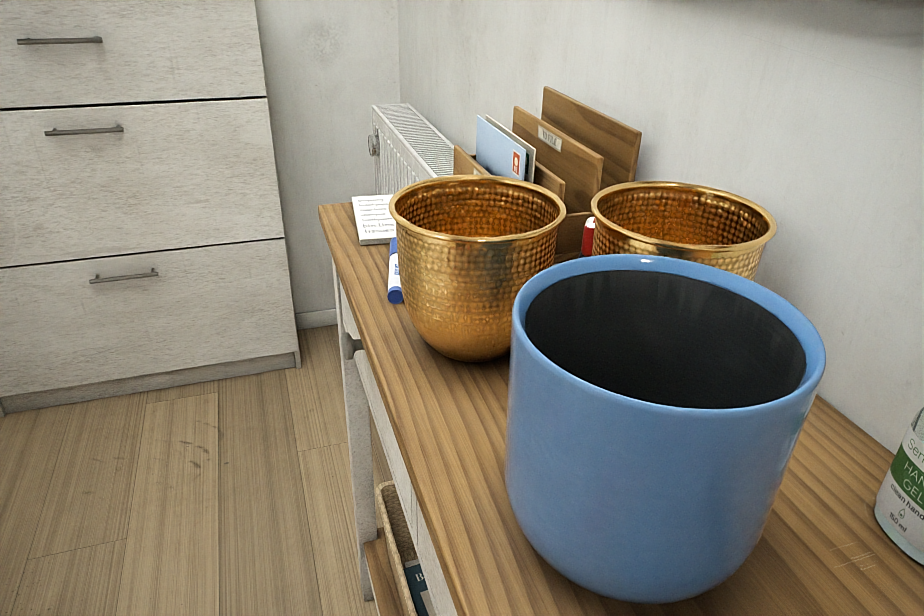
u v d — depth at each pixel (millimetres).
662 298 421
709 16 631
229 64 1496
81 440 1680
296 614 1268
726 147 633
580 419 305
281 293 1813
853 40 488
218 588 1314
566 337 428
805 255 559
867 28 476
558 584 392
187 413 1781
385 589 1126
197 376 1889
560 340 426
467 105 1344
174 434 1707
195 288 1729
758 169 597
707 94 649
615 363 450
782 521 438
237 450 1659
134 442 1677
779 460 313
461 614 385
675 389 445
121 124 1487
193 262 1693
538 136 856
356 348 742
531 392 329
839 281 530
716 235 604
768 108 576
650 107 742
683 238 625
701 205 604
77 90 1428
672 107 704
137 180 1555
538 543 367
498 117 1190
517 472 367
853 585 395
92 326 1692
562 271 401
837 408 550
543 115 934
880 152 480
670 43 693
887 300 491
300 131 1863
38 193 1502
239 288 1767
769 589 392
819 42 516
